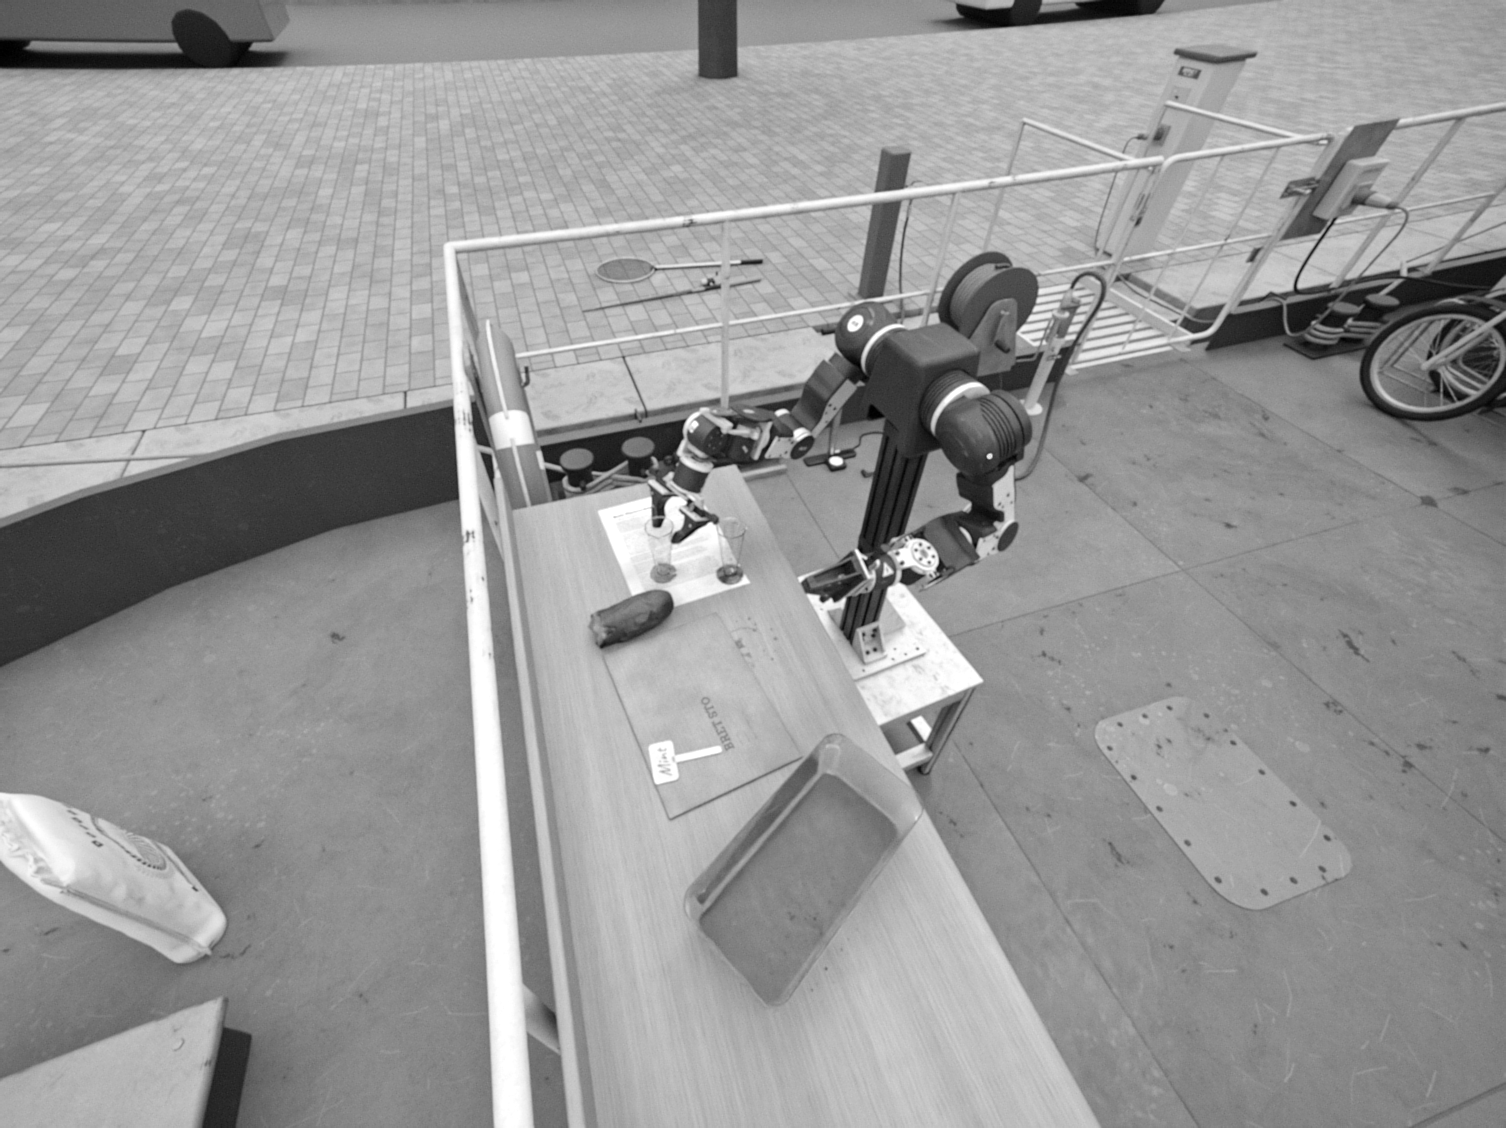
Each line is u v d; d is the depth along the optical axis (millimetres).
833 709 988
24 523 1897
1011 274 2340
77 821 1325
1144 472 2710
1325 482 2662
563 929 714
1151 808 1722
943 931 779
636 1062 693
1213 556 2371
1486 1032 1418
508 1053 592
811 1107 669
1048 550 2391
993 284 2346
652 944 768
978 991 739
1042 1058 699
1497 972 1492
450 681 1993
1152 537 2439
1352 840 1677
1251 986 1457
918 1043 706
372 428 2256
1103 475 2696
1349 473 2702
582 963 755
